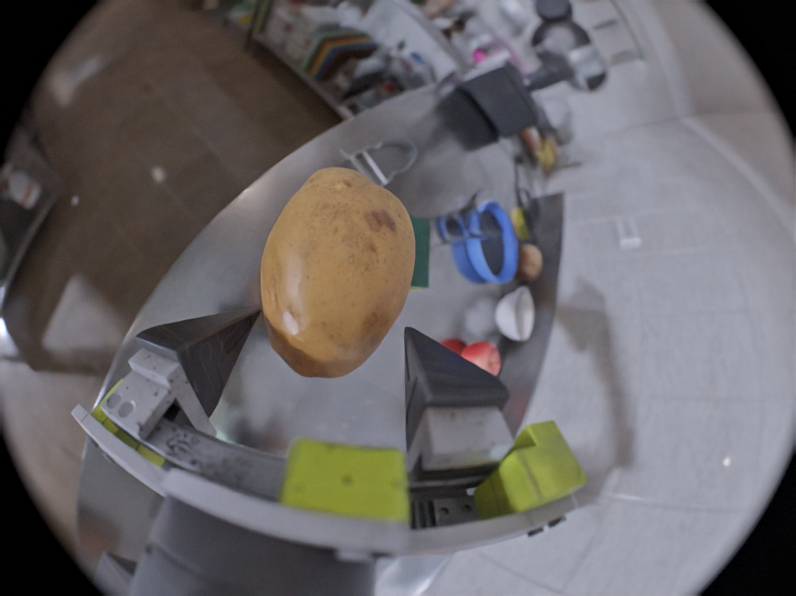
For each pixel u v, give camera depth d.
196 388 0.056
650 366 0.280
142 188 0.557
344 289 0.082
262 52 0.811
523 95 0.445
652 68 0.330
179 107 0.591
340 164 0.275
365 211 0.090
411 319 0.342
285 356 0.086
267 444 0.204
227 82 0.730
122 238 0.516
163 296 0.150
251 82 0.822
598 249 0.541
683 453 0.134
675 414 0.188
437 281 0.379
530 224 0.555
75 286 0.338
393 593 0.223
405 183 0.344
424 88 0.392
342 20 0.638
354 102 0.995
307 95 1.057
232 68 0.723
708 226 0.249
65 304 0.290
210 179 0.782
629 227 0.461
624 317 0.383
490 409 0.059
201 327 0.068
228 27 0.593
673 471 0.131
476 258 0.422
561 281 0.584
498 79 0.431
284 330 0.080
